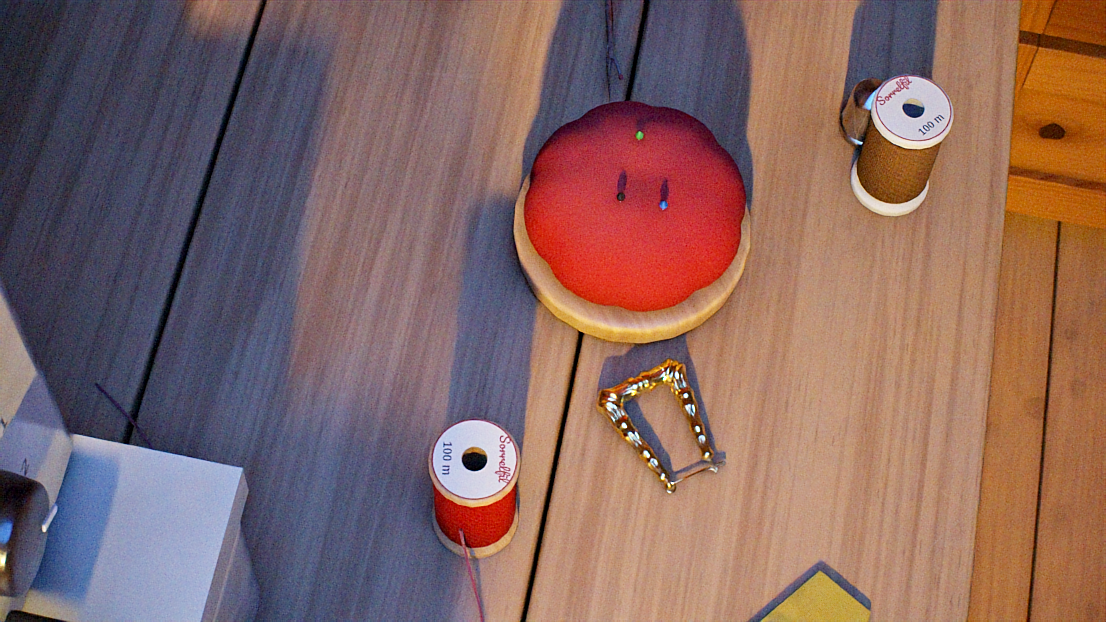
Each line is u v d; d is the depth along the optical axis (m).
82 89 0.663
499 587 0.580
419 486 0.595
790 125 0.656
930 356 0.616
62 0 0.681
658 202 0.591
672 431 0.604
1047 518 1.388
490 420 0.558
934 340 0.618
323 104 0.660
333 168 0.648
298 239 0.635
